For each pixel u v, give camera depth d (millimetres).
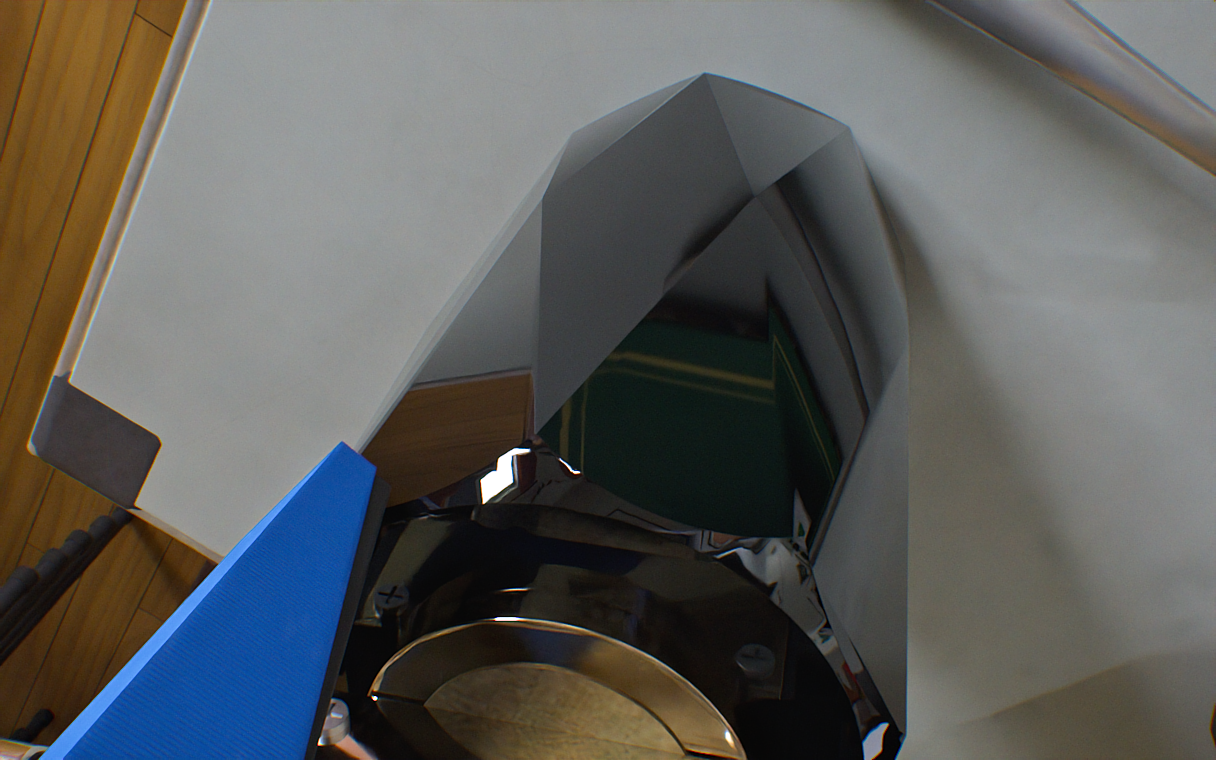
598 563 88
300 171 191
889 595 101
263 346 212
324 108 184
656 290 107
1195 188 162
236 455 228
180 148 194
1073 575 200
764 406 98
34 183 1115
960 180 168
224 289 207
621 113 165
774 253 118
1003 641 210
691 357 100
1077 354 178
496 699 93
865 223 142
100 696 69
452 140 182
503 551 89
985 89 161
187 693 57
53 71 1046
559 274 112
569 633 88
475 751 91
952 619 210
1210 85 154
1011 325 178
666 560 86
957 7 148
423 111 181
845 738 92
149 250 206
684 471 89
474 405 97
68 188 1109
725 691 91
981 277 175
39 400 1264
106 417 229
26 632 1176
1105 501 191
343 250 197
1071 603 203
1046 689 214
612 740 92
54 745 65
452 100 179
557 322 103
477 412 96
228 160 193
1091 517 193
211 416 224
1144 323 173
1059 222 168
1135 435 183
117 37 1014
